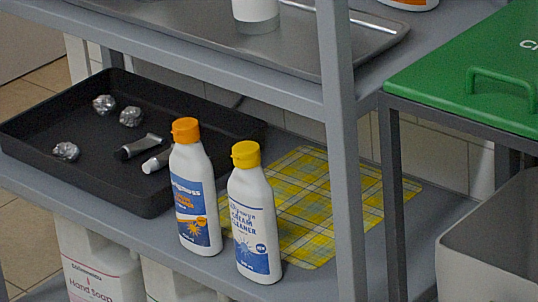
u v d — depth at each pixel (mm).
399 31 1881
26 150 2424
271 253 2034
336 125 1757
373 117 2300
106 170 2402
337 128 1758
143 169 2368
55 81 3906
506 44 1775
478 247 1962
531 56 1738
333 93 1736
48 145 2503
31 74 3963
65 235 2593
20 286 3024
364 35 1921
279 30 1962
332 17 1680
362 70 1834
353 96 1751
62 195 2349
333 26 1686
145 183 2351
